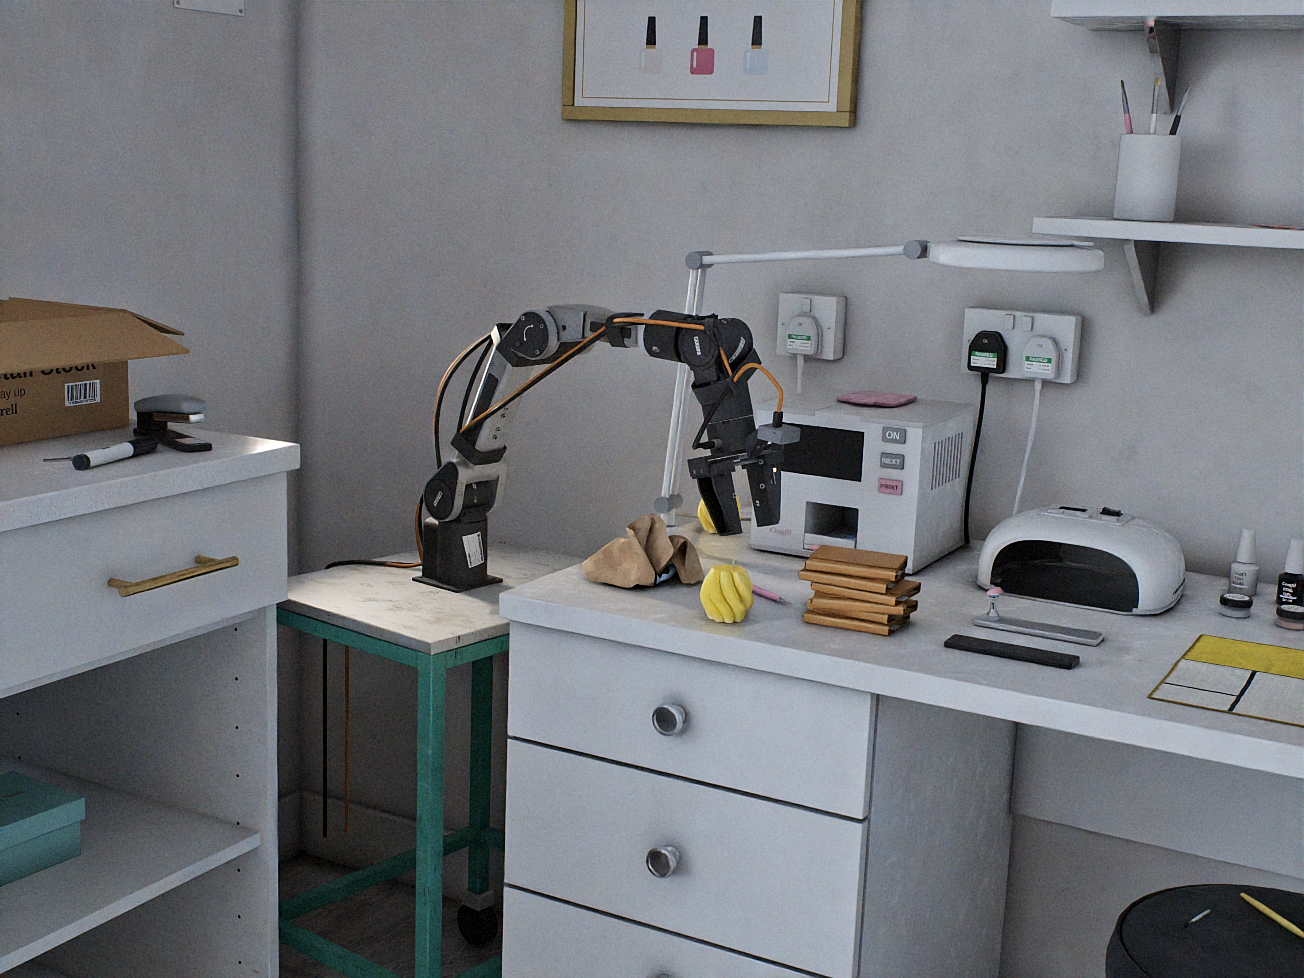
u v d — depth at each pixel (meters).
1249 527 2.055
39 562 1.646
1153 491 2.106
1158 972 1.624
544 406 2.543
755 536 2.094
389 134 2.607
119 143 2.370
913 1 2.160
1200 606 1.910
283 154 2.675
